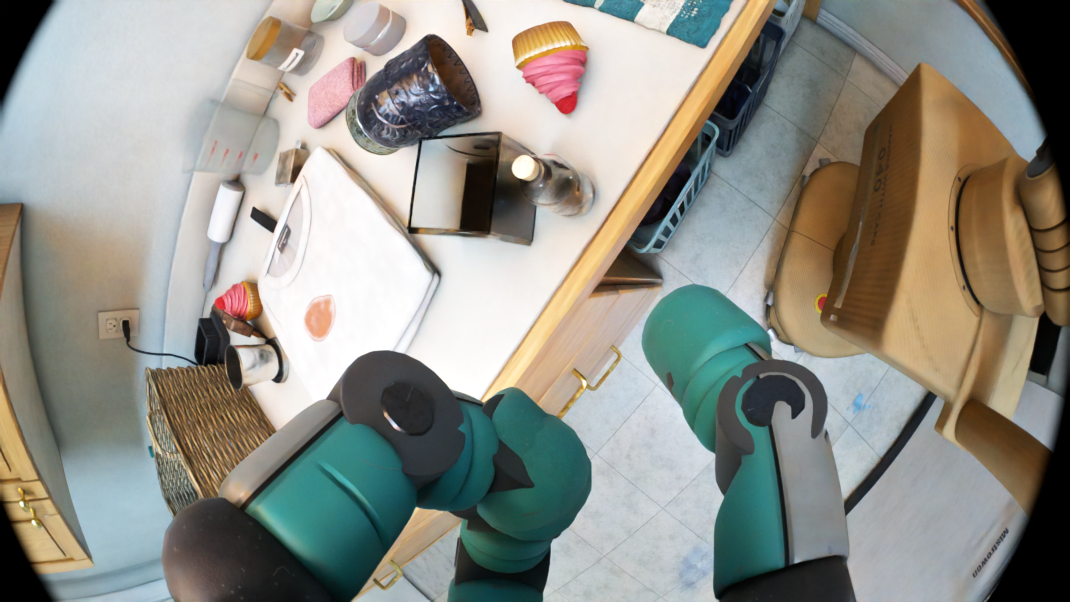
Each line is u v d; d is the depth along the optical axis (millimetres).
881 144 357
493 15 368
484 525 80
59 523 177
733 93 903
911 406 793
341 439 50
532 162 250
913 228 247
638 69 311
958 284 213
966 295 206
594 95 330
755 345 77
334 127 476
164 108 399
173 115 423
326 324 440
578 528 1322
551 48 281
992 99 269
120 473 615
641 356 1215
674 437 1175
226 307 516
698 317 86
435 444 62
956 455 440
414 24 415
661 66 301
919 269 243
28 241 220
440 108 322
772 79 965
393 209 431
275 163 544
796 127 952
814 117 918
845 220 717
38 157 182
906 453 692
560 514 73
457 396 74
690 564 1141
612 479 1265
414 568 1699
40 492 143
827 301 491
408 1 420
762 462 55
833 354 750
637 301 791
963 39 242
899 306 258
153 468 744
